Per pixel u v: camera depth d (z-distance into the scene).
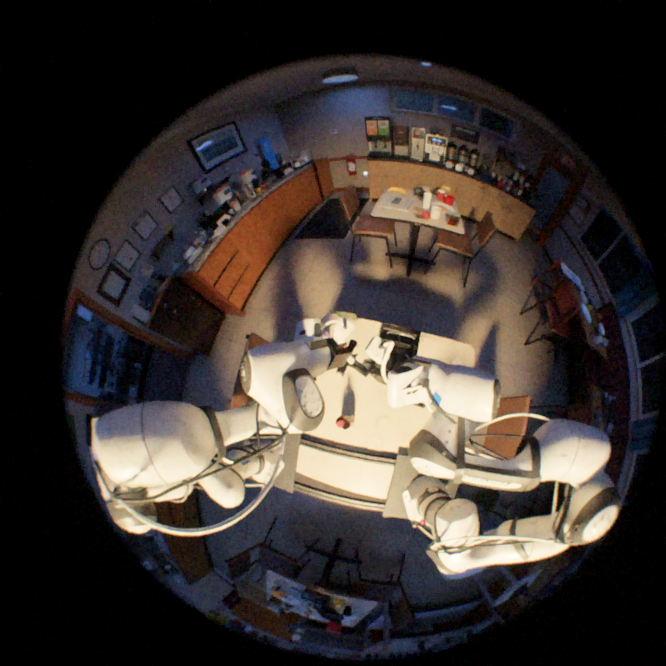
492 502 0.912
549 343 1.394
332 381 0.732
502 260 1.794
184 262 1.034
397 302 1.665
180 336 1.172
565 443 0.115
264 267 1.870
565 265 0.893
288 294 1.810
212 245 1.013
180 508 0.720
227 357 1.658
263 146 1.008
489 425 0.740
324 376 0.740
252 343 0.737
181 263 1.009
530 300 1.582
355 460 0.632
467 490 1.101
